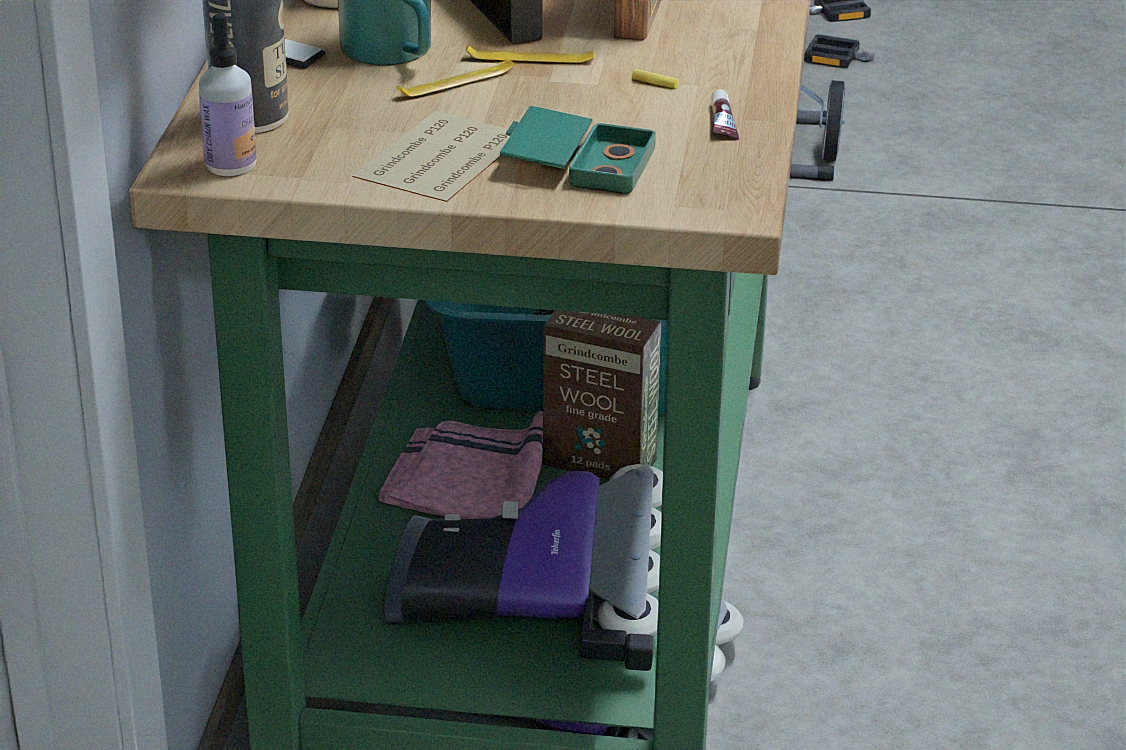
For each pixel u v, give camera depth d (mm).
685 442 2194
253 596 2359
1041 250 3707
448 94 2210
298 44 2276
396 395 2956
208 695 2551
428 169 2086
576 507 2626
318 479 2959
